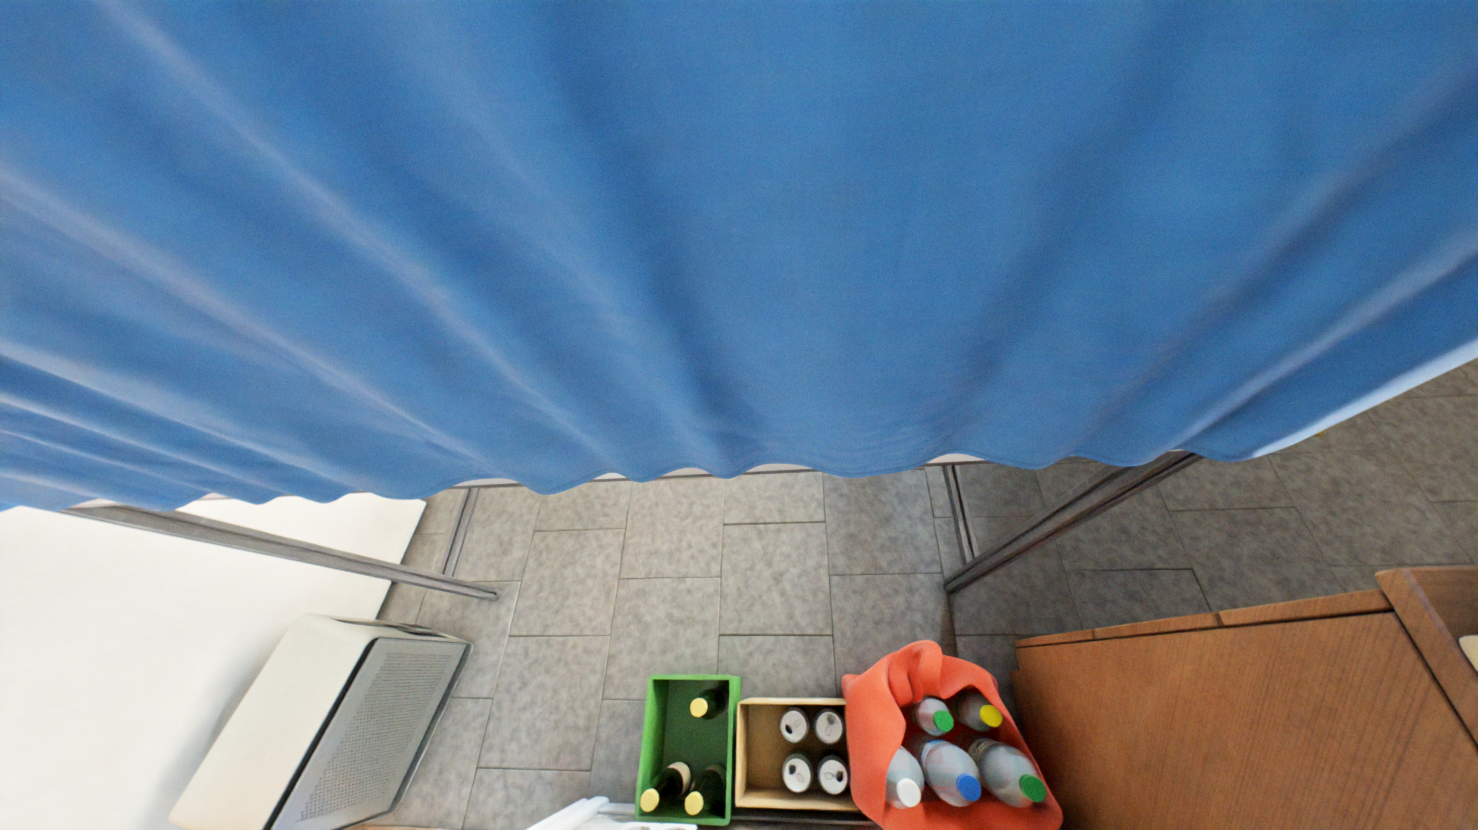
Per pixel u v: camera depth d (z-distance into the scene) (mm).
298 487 397
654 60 129
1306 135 138
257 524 1020
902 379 252
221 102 131
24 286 198
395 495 406
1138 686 624
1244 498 1162
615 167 152
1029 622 1094
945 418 303
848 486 1312
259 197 162
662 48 127
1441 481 1124
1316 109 132
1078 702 772
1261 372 239
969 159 145
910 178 148
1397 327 221
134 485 410
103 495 407
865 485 1307
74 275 197
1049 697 869
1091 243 184
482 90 129
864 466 353
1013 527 1202
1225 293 194
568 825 870
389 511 1329
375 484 383
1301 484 1161
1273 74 127
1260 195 155
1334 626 383
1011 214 164
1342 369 249
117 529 818
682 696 1111
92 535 790
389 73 132
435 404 271
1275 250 175
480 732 1135
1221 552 1113
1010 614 1107
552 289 208
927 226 166
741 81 130
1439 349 221
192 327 228
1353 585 1048
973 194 156
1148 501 1189
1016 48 119
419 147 150
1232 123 139
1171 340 220
